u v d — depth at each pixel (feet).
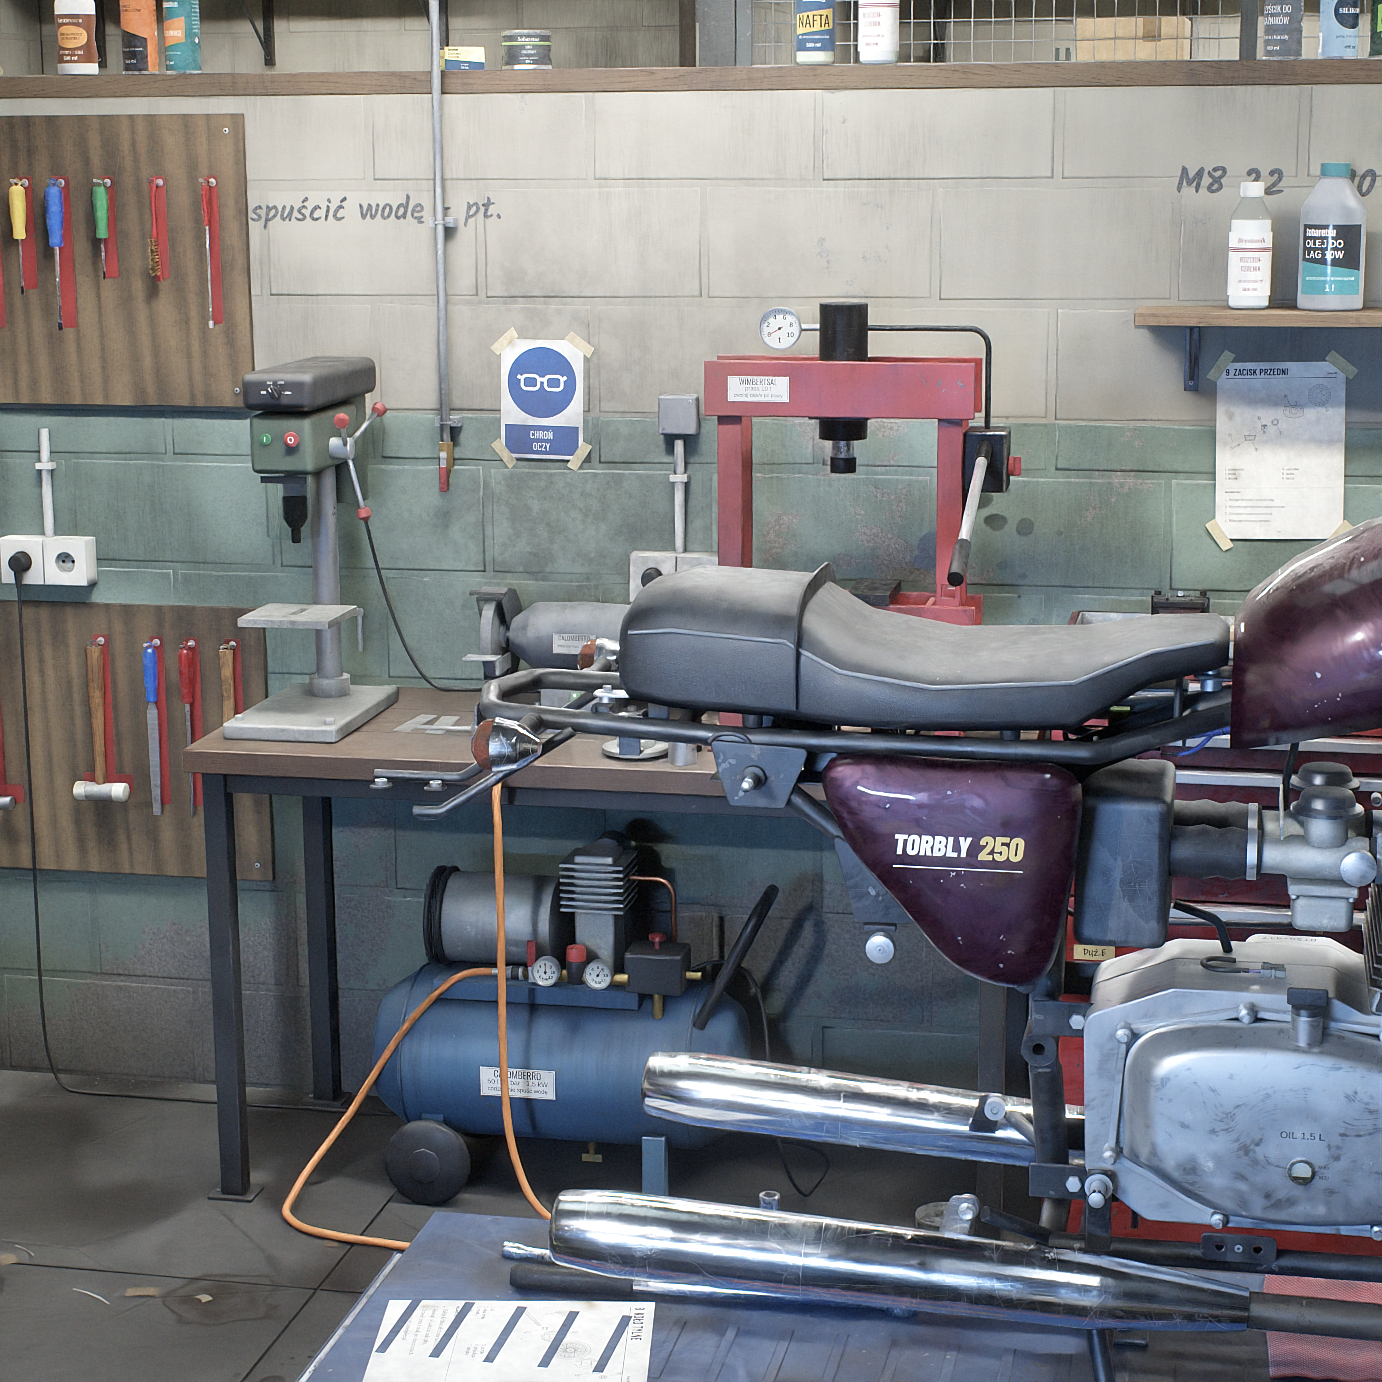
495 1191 15.172
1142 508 14.959
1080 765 8.610
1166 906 8.437
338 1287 13.934
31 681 16.522
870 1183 15.244
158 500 16.172
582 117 15.166
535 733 8.630
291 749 14.471
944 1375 9.174
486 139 15.304
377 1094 16.680
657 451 15.466
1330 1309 8.209
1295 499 14.755
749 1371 9.223
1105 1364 8.696
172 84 15.620
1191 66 14.419
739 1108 9.726
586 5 28.503
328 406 14.904
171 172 15.668
